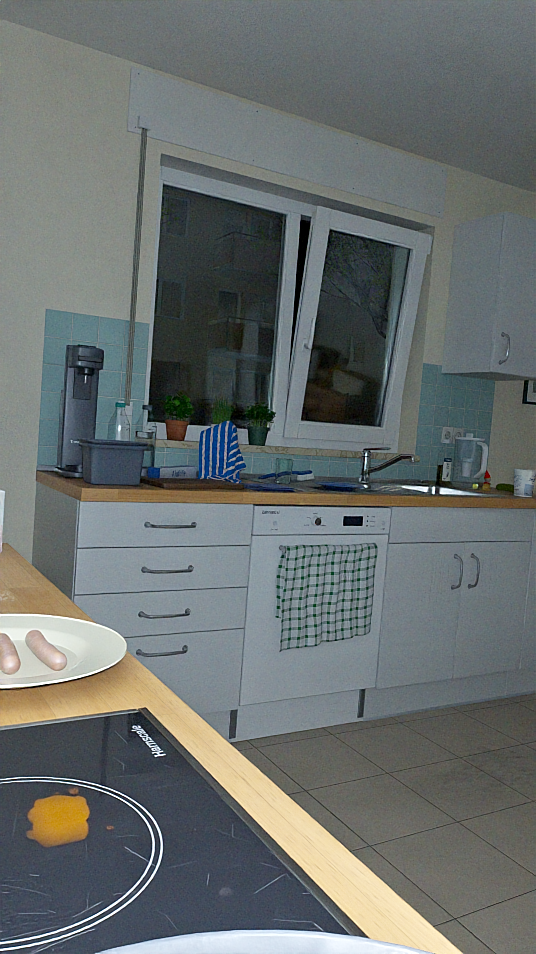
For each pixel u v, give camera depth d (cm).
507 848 208.9
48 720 51.8
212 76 283.0
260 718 269.2
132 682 62.1
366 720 293.9
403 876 191.8
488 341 338.7
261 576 256.3
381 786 240.1
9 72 255.5
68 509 232.8
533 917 179.1
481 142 325.8
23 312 265.0
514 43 243.7
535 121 300.8
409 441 365.2
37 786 42.7
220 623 250.0
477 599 309.7
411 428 364.3
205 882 35.0
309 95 292.8
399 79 274.1
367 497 272.9
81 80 267.6
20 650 66.6
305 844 39.8
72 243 271.3
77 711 55.2
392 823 217.7
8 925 31.0
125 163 278.3
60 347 272.6
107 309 279.9
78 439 260.4
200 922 32.1
